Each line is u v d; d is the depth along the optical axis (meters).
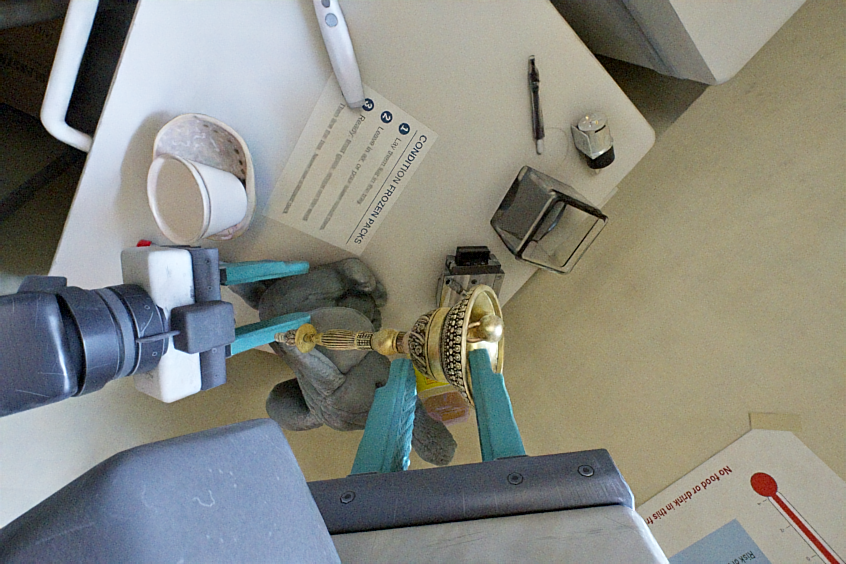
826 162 0.501
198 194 0.379
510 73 0.469
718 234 0.570
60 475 0.487
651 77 0.776
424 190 0.531
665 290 0.599
